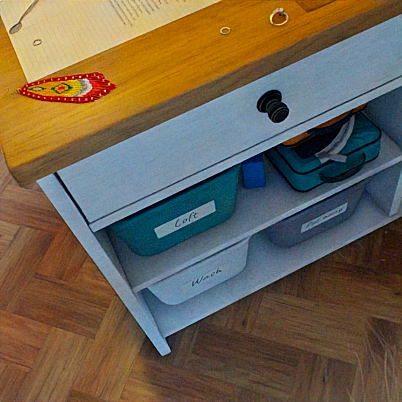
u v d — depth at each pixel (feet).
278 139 2.473
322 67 2.228
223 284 3.757
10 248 4.555
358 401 3.452
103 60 2.002
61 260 4.407
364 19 1.965
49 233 4.580
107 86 1.908
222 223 3.155
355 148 3.029
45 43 2.114
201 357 3.773
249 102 2.191
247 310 3.915
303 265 3.788
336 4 1.975
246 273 3.777
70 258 4.405
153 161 2.204
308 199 3.155
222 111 2.160
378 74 2.436
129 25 2.095
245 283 3.735
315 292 3.911
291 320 3.822
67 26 2.154
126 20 2.116
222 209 3.015
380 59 2.359
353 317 3.764
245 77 1.919
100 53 2.028
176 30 2.034
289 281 3.991
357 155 3.074
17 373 3.918
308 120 2.472
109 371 3.820
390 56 2.375
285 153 3.064
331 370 3.587
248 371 3.668
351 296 3.852
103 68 1.977
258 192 3.238
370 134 3.029
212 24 2.021
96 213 2.294
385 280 3.880
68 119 1.854
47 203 4.767
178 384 3.692
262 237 3.919
